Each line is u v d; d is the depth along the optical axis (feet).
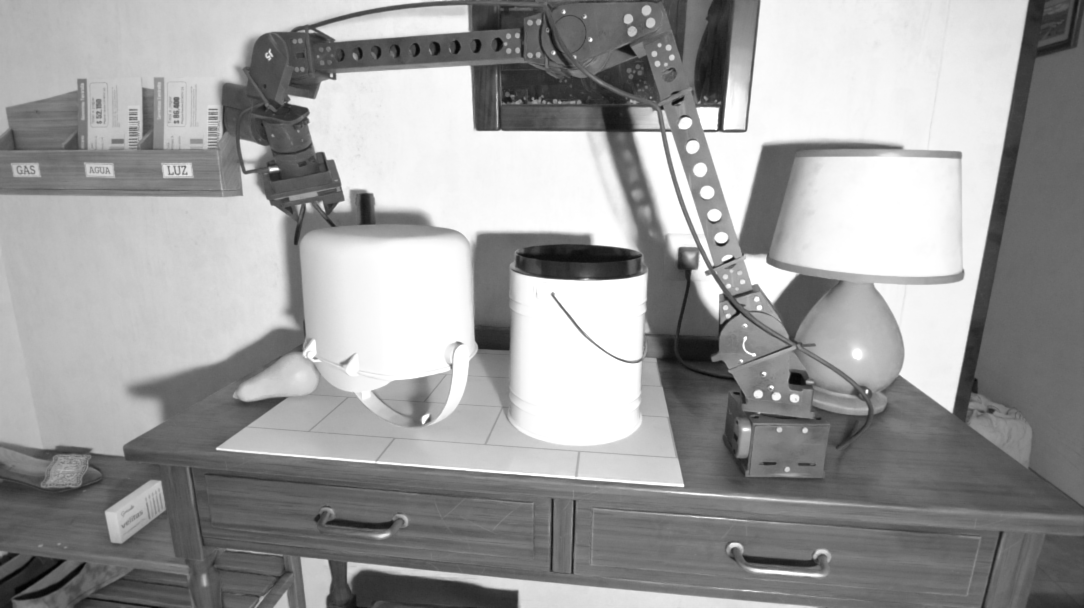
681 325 3.466
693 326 3.458
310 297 2.320
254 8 3.346
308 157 2.663
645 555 2.204
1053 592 5.170
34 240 3.900
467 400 2.781
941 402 3.375
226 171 3.451
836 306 2.667
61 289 3.963
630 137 3.251
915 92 3.012
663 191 3.297
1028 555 2.016
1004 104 2.970
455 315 2.218
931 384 3.358
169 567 3.061
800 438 2.081
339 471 2.200
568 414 2.315
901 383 3.085
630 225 3.366
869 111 3.063
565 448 2.316
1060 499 1.984
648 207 3.329
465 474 2.139
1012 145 3.028
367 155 3.466
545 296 2.230
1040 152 6.995
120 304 3.929
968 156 3.051
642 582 2.258
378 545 2.361
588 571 2.262
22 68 3.617
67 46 3.544
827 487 2.062
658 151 3.249
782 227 2.671
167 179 3.450
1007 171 3.060
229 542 2.474
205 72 3.472
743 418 2.125
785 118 3.124
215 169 3.396
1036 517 1.899
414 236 2.122
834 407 2.689
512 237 3.471
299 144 2.593
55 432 4.263
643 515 2.165
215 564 4.099
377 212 3.542
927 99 3.013
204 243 3.739
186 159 3.404
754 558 2.149
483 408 2.691
